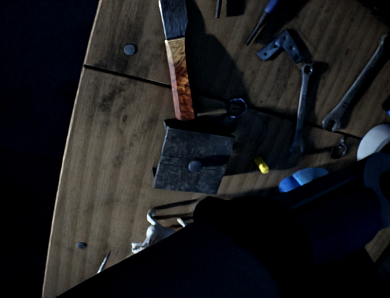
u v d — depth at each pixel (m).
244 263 0.058
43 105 1.436
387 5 0.520
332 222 0.072
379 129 0.690
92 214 0.652
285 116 0.651
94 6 1.304
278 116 0.641
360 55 0.619
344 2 0.565
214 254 0.058
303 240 0.066
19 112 1.425
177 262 0.056
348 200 0.077
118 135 0.592
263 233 0.064
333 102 0.652
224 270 0.056
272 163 0.686
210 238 0.062
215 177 0.620
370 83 0.651
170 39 0.528
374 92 0.663
